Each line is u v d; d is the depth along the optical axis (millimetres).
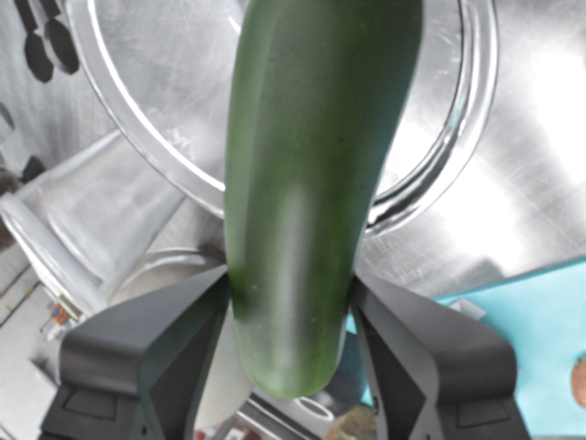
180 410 97
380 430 99
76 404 64
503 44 140
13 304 3593
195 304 101
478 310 250
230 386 316
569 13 112
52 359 3559
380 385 104
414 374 78
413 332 82
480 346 72
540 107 148
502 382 67
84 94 346
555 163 160
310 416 680
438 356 70
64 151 469
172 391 102
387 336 97
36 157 556
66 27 278
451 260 242
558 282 196
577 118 139
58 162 510
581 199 161
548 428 301
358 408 468
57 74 350
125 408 65
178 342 89
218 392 308
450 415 65
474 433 60
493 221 204
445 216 222
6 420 3031
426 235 240
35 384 3352
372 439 421
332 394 326
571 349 221
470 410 65
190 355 112
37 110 438
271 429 839
